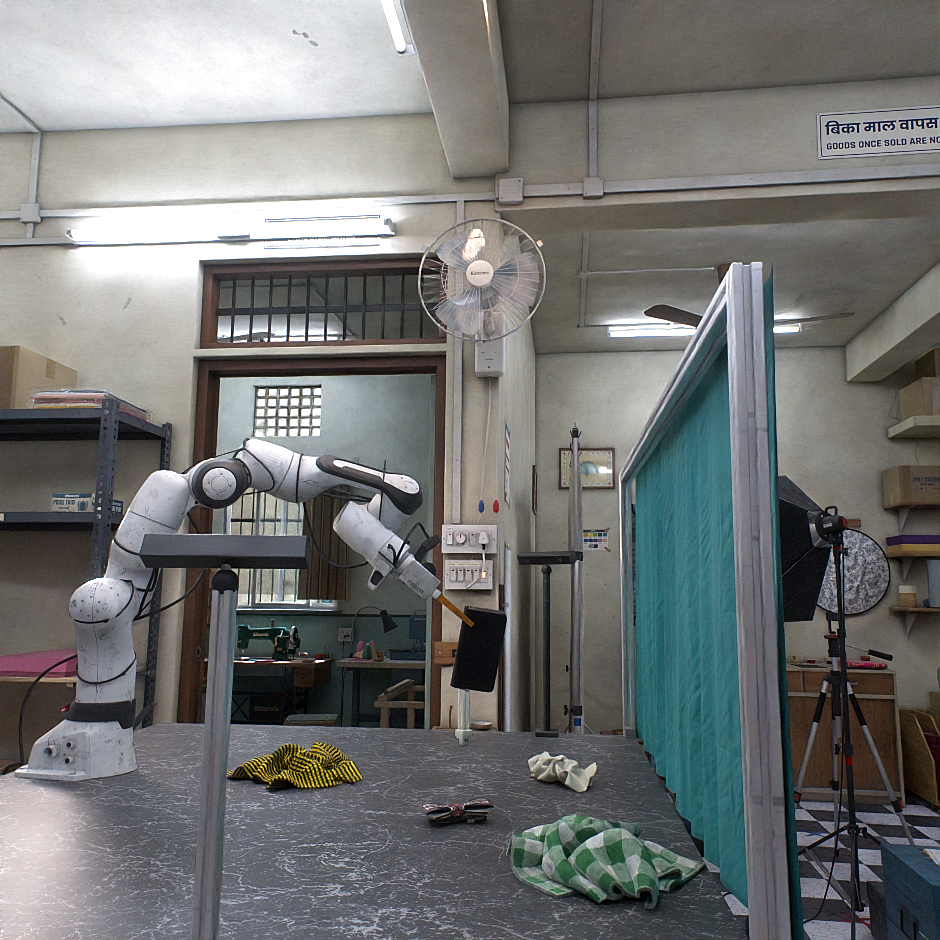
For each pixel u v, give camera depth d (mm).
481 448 2875
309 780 1581
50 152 3235
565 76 2855
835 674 3812
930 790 4998
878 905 3038
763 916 738
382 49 2726
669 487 1597
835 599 5617
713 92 2935
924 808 5020
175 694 2904
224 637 852
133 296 3110
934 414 5361
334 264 3083
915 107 2841
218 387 3171
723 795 1069
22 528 3016
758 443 796
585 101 2987
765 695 769
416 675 5404
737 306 816
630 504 2233
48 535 3017
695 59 2762
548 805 1453
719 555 1075
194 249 3108
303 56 2767
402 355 2999
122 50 2758
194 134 3174
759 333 810
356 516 1866
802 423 5845
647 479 1956
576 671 3450
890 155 2829
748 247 4232
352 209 3056
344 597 6019
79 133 3232
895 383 5810
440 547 2889
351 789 1553
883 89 2865
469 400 2904
